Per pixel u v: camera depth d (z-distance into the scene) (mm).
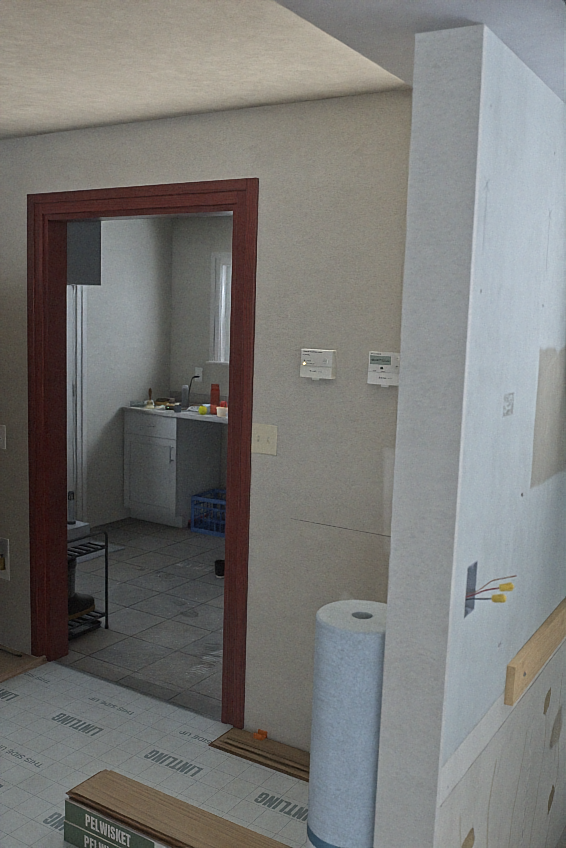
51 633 3879
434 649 1403
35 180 3631
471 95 1276
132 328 6482
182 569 5369
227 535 3262
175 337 6864
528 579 1817
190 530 6329
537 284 1643
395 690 1450
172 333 6877
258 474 3155
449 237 1318
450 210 1312
